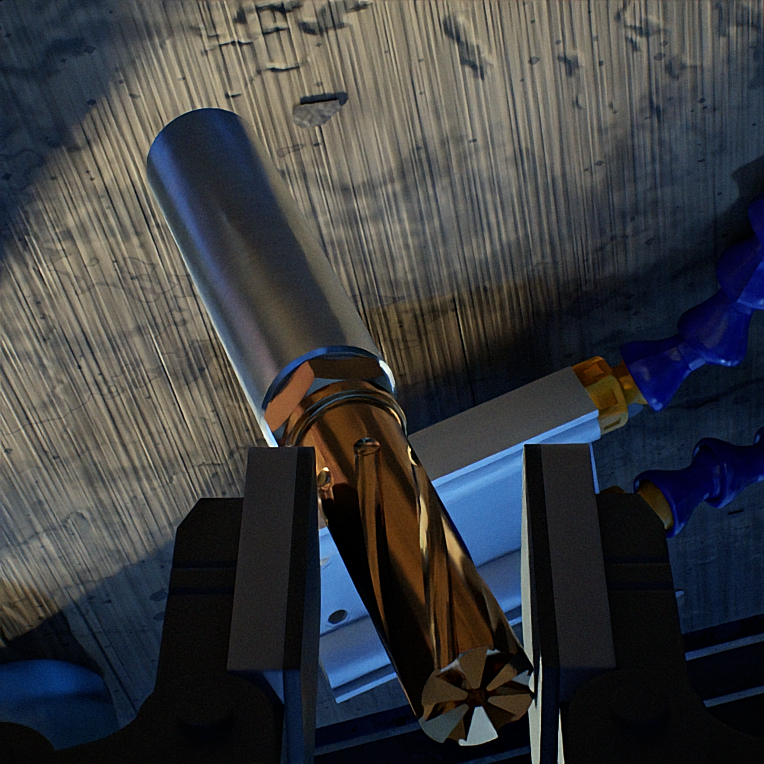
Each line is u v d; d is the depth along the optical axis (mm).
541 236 473
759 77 445
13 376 475
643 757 187
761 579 629
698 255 491
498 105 435
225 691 195
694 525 594
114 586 556
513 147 447
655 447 556
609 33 424
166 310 467
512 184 457
